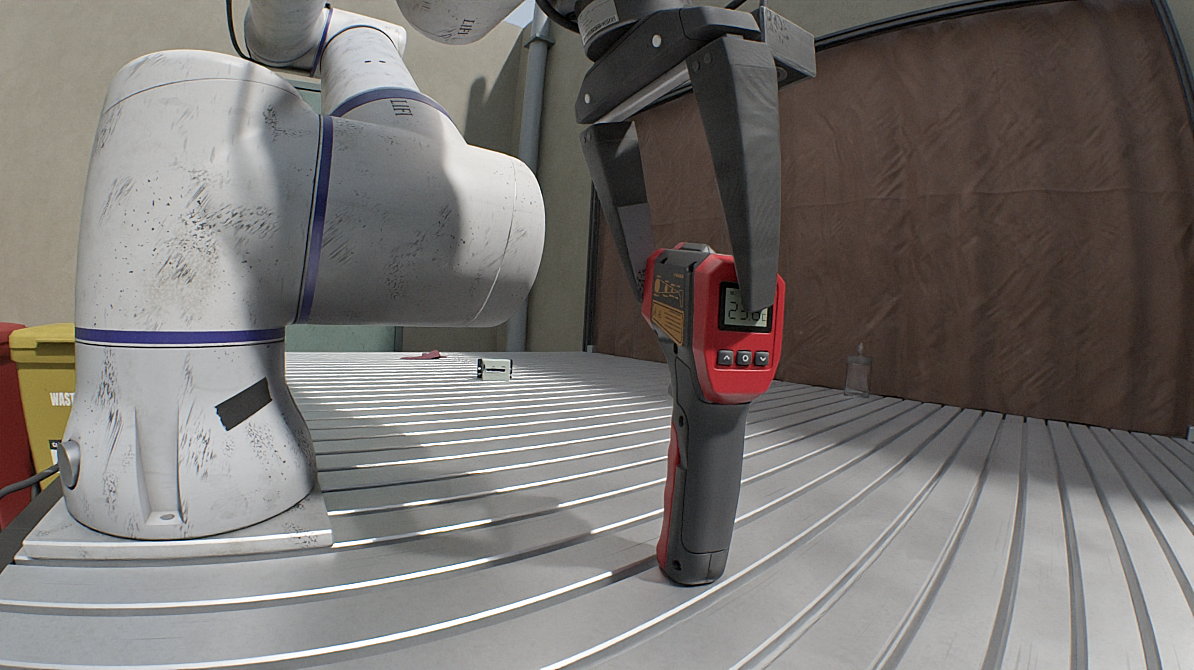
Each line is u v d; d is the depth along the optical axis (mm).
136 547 157
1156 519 185
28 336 810
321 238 244
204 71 177
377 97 346
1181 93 317
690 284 218
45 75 940
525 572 233
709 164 1376
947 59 751
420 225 282
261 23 380
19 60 808
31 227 1053
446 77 2274
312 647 144
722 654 166
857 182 986
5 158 890
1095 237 550
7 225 959
